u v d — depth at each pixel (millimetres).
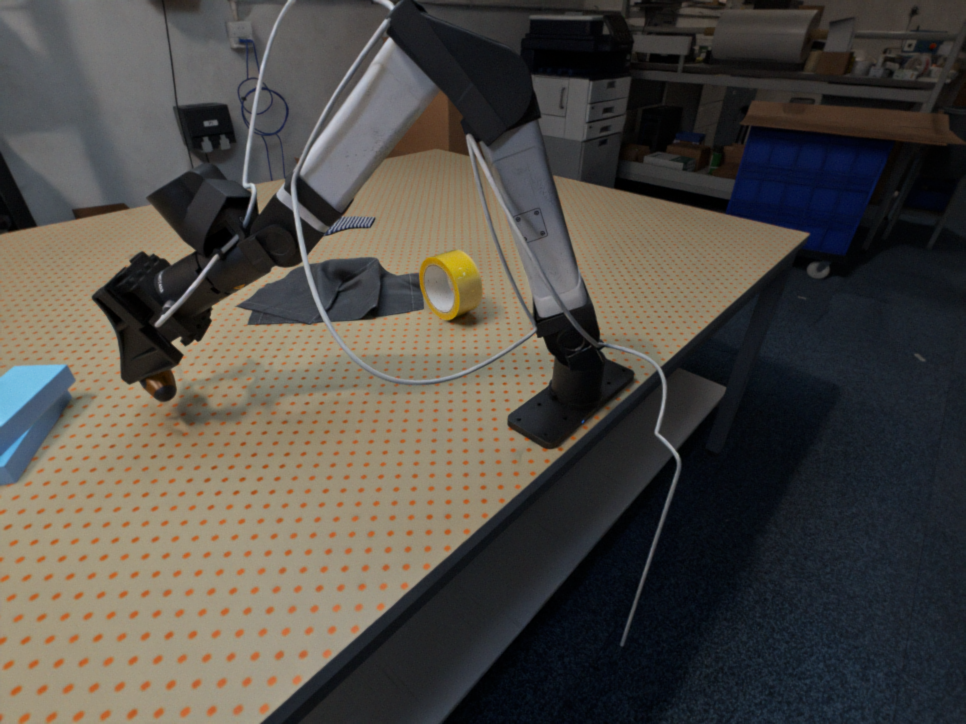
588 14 3586
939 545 1325
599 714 989
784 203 2588
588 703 1005
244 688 370
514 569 990
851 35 2680
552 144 3160
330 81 2350
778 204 2602
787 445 1632
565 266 529
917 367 2019
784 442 1643
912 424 1728
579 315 550
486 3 2834
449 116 2342
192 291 490
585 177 3172
